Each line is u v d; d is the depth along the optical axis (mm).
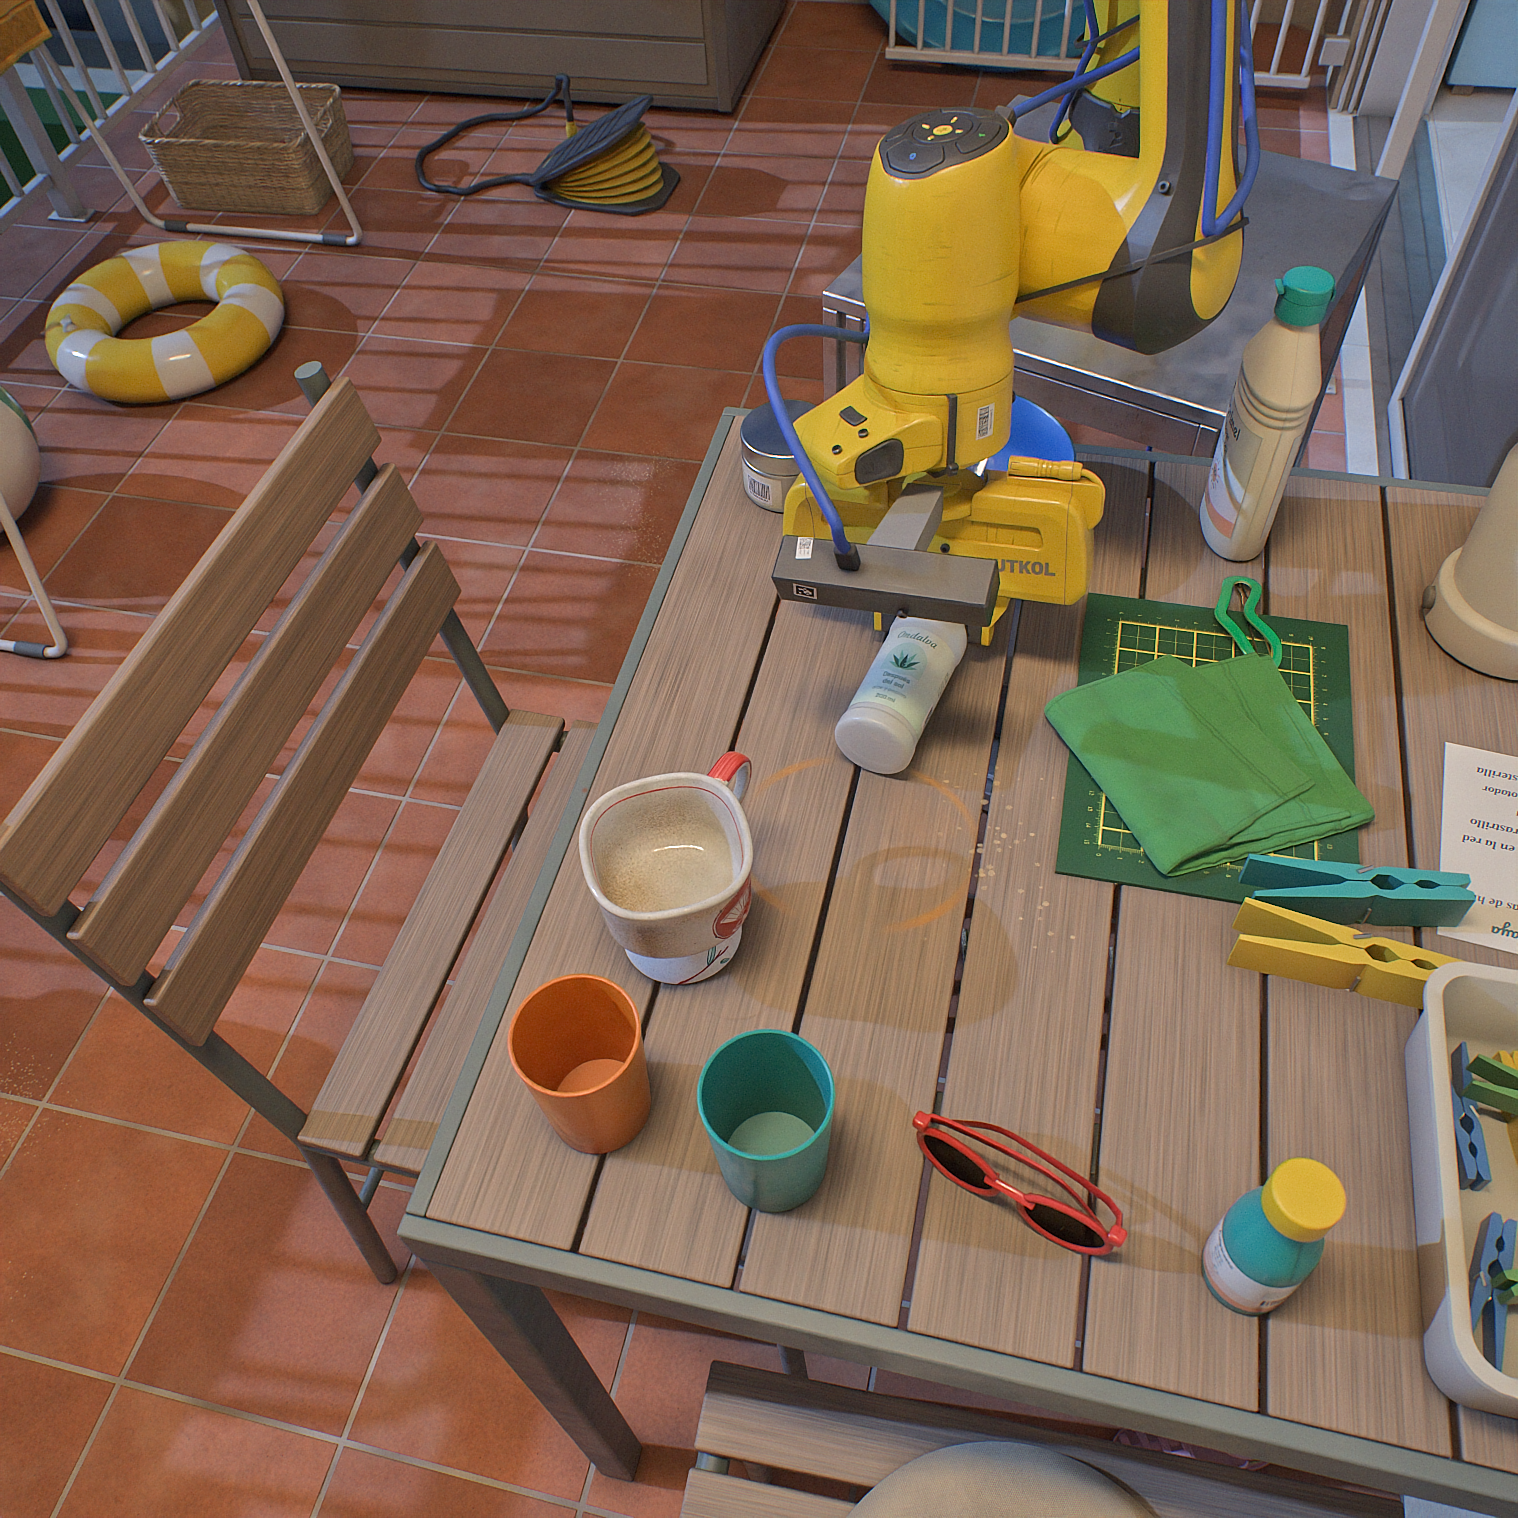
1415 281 2364
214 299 2484
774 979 755
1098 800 816
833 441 753
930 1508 808
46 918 770
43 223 2754
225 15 2948
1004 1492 811
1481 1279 616
